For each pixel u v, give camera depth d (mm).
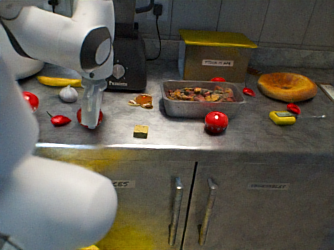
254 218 1021
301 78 1203
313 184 954
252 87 1216
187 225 1010
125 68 1021
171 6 1274
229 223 1024
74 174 403
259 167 894
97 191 394
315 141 922
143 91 1086
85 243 394
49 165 412
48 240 389
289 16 1344
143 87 1063
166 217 978
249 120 989
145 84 1067
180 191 836
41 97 970
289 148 876
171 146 824
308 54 1431
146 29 1316
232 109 955
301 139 923
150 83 1149
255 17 1332
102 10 629
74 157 804
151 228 1001
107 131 851
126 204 928
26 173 395
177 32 1335
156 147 816
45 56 607
